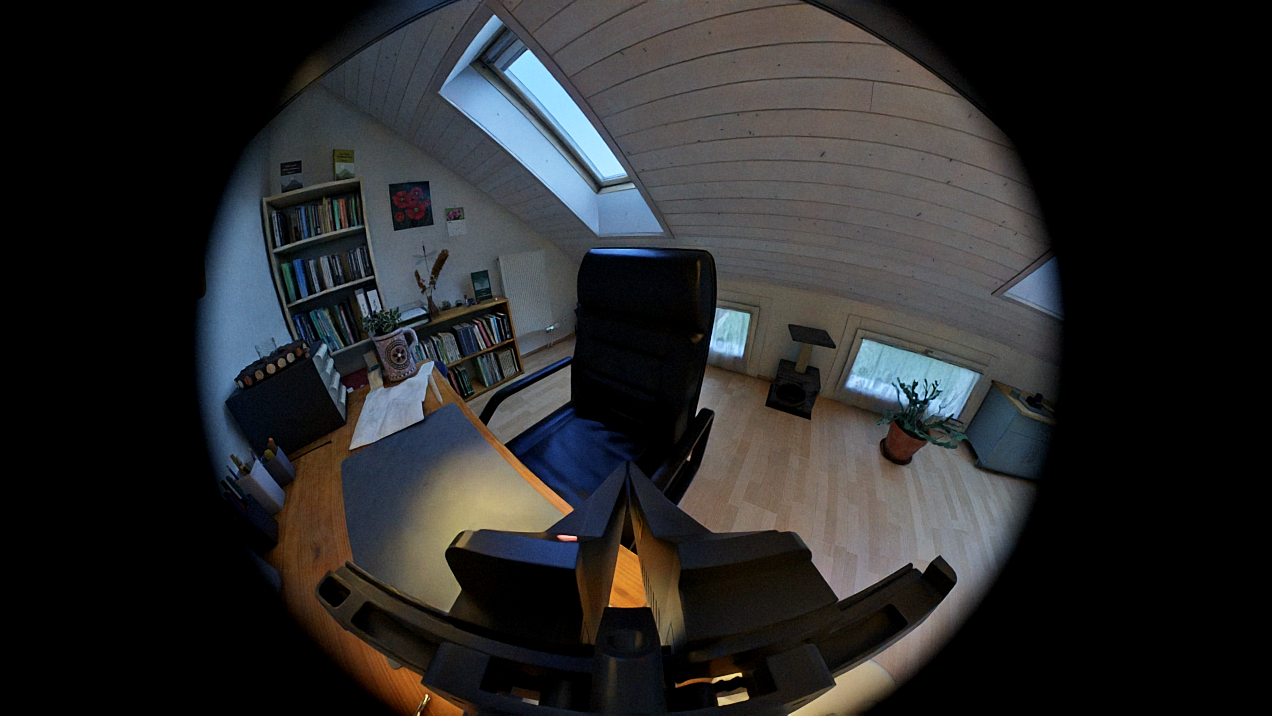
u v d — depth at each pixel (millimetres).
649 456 676
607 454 699
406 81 604
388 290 1350
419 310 1467
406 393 683
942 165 348
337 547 206
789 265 1409
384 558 230
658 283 618
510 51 716
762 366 2020
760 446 1371
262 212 405
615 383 771
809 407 1566
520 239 2161
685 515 65
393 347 716
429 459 453
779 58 388
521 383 778
